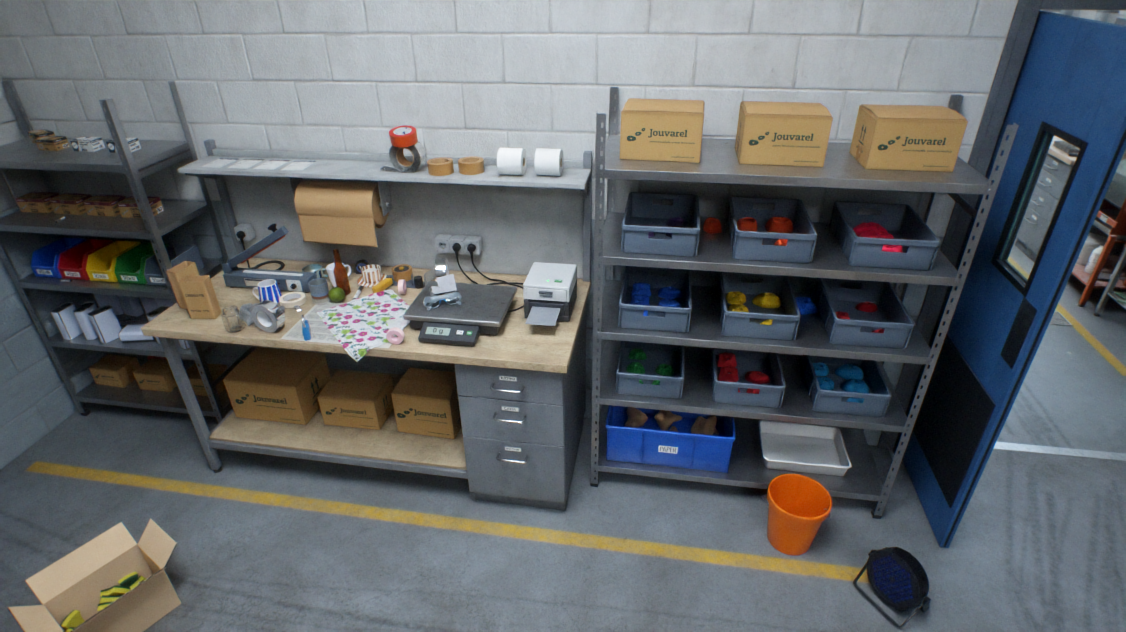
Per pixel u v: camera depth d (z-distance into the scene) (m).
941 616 2.461
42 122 3.184
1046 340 4.173
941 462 2.763
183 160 3.156
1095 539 2.764
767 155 2.283
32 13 2.894
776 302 2.773
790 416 2.692
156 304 3.502
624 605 2.532
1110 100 1.858
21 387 3.325
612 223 2.758
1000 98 2.389
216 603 2.560
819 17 2.369
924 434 2.955
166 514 2.976
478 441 2.766
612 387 2.887
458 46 2.650
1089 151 1.939
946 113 2.173
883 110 2.215
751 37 2.444
